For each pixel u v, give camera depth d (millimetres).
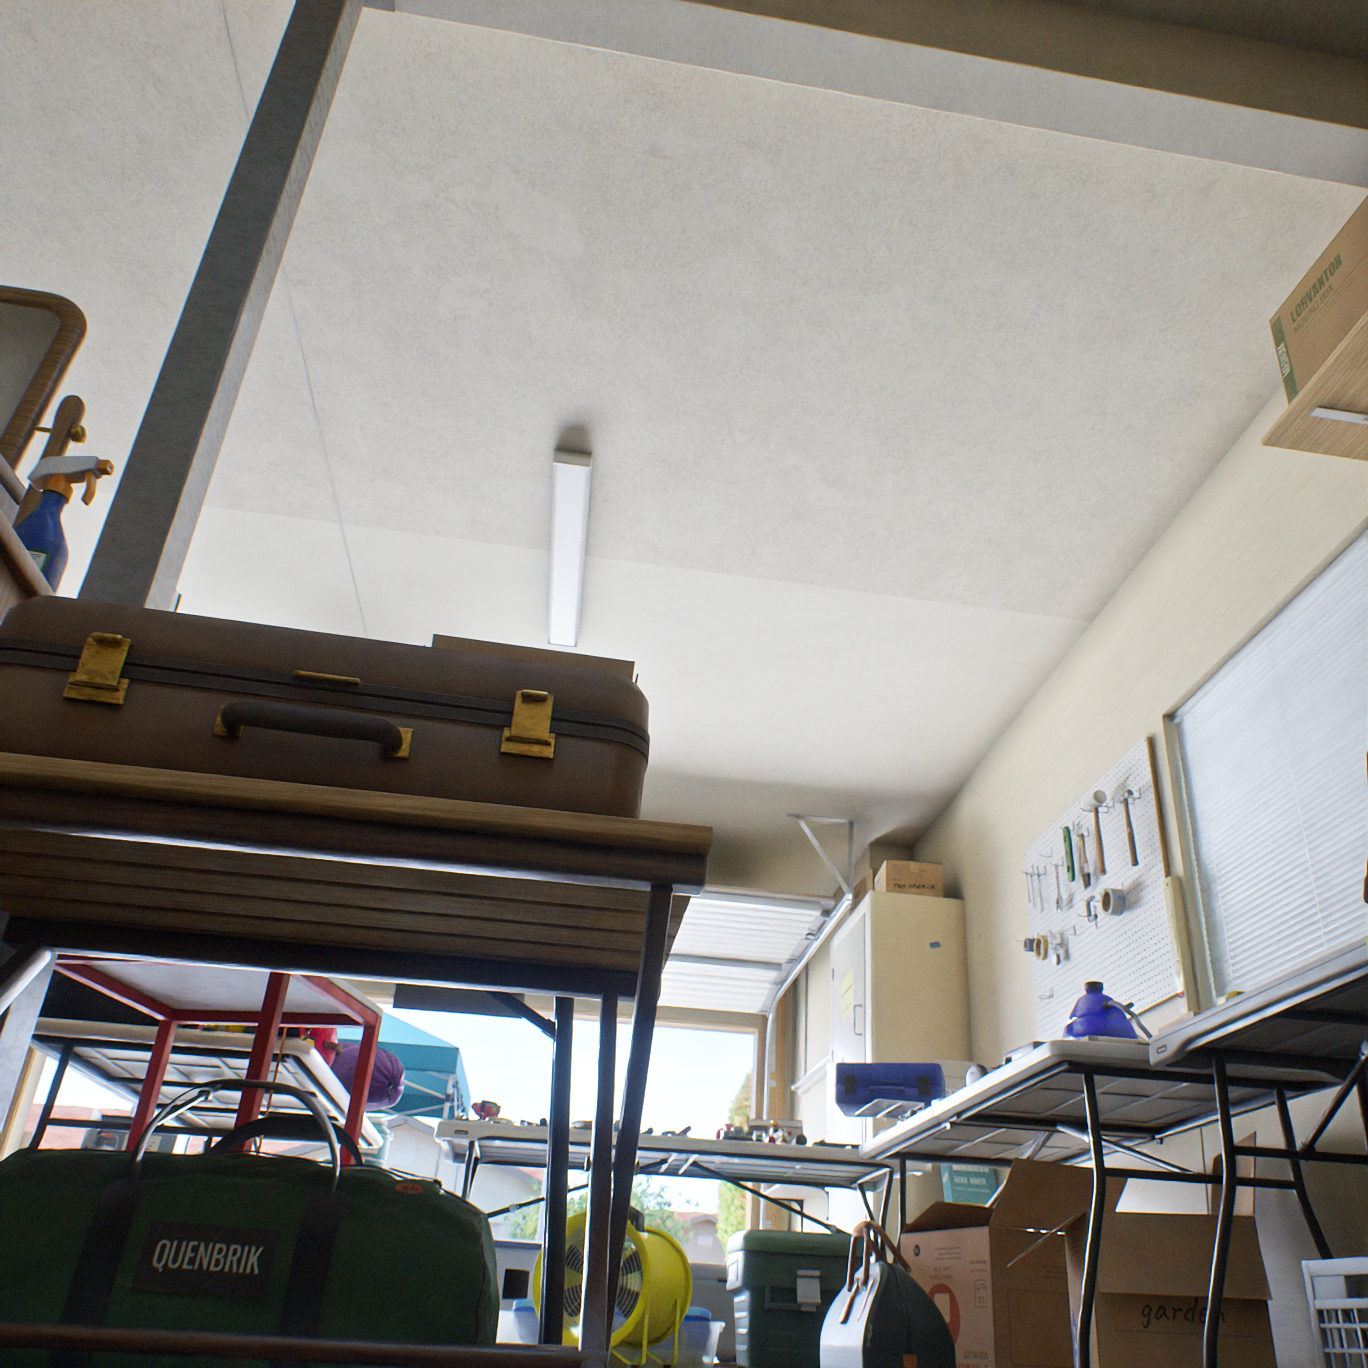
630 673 1912
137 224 3272
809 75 2534
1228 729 3761
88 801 994
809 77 2538
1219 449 3870
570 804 1094
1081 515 4205
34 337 1752
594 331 3541
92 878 1202
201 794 996
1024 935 5152
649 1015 1076
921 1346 3097
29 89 2925
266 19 2739
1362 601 3170
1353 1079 2386
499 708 1120
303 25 2220
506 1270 1040
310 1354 881
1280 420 2862
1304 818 3320
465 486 4221
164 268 3405
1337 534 3241
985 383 3655
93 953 1345
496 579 4734
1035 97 2554
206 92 2909
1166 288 3301
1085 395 3681
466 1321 956
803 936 7158
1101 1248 2816
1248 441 3763
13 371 1709
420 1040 9558
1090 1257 2565
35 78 2898
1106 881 4359
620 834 1034
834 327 3483
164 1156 1030
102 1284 913
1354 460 3204
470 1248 993
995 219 3127
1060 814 4913
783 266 3295
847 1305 3385
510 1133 4163
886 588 4663
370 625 5091
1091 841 4527
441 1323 947
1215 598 3856
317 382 3789
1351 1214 2872
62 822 987
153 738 1045
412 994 2137
